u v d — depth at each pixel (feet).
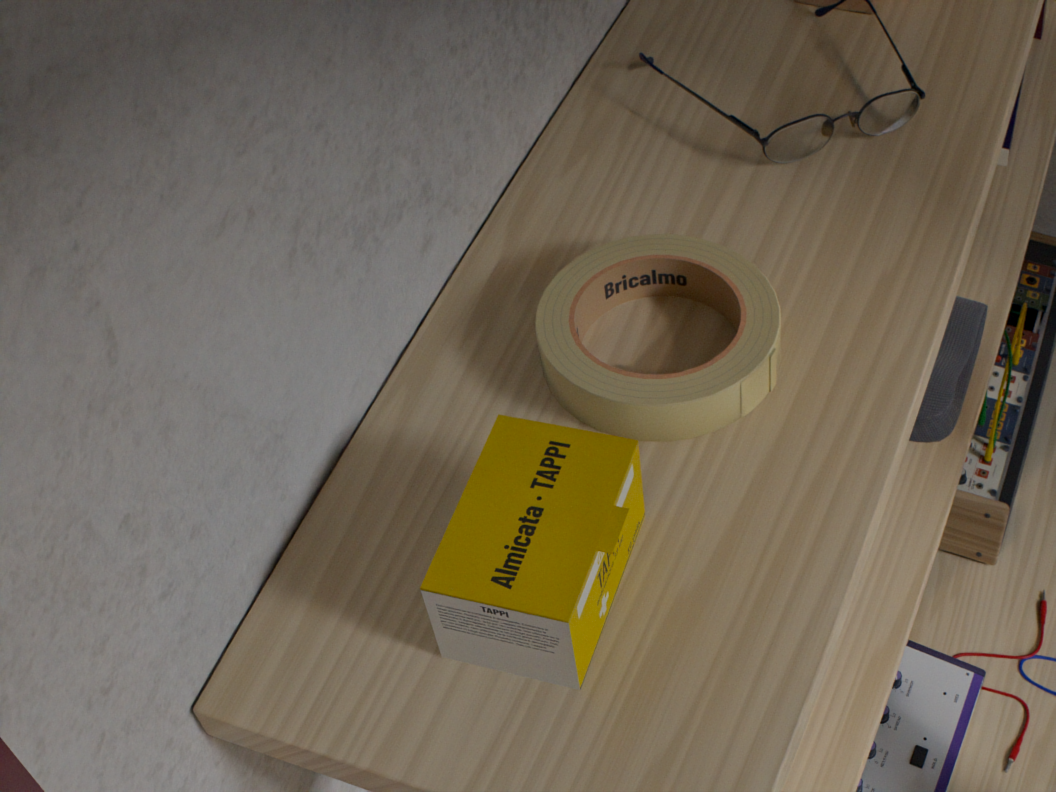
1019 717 4.760
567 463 1.890
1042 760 4.674
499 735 1.913
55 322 1.497
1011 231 3.717
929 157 2.279
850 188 2.270
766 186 2.301
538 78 2.385
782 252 2.223
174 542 1.859
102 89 1.420
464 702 1.945
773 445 2.049
